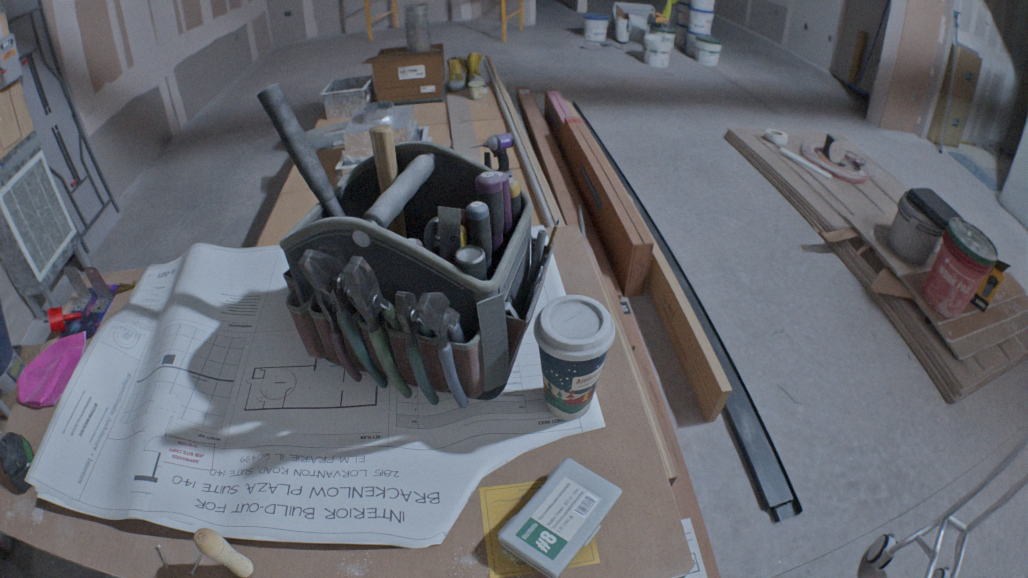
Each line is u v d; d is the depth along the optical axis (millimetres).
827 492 1261
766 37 6608
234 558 421
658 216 2465
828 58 5267
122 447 552
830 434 1430
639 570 480
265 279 866
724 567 1132
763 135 3121
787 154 2836
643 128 3332
